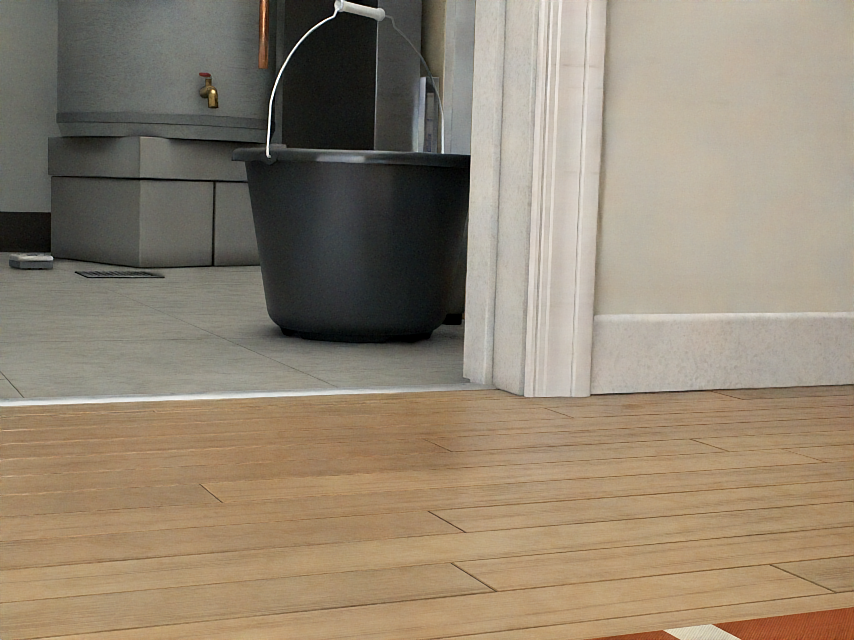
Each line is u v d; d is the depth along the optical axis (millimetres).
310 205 1723
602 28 1347
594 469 1028
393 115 3102
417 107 3123
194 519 841
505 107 1391
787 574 761
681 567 769
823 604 708
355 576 731
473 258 1462
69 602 672
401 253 1741
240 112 3100
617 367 1404
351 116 3217
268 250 1789
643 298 1419
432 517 865
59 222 3257
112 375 1425
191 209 3097
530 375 1366
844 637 643
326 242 1728
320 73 3409
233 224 3180
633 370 1412
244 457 1031
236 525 830
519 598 701
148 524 825
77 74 3063
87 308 2109
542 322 1365
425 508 888
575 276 1368
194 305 2212
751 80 1444
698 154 1427
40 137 3460
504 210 1395
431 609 679
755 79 1446
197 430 1134
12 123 3430
